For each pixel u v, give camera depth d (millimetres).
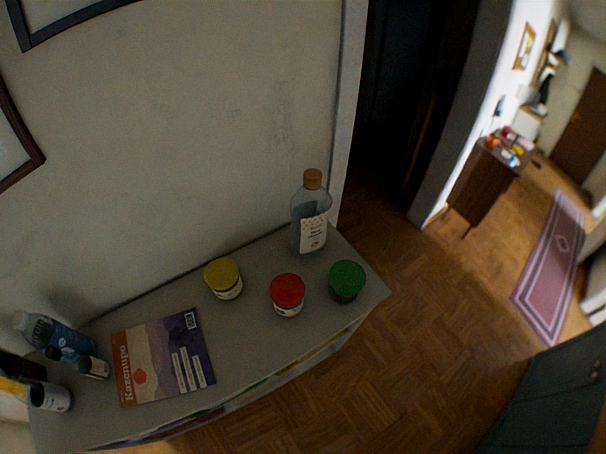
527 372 937
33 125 221
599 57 1058
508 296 1395
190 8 252
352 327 902
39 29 141
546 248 1626
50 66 189
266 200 646
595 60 1154
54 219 334
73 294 463
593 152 1871
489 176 1310
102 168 346
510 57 835
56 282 411
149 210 463
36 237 324
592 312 1084
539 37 881
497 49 719
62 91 225
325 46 412
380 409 1063
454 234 1803
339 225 1898
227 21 295
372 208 2006
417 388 1111
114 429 363
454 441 858
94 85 252
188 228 560
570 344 714
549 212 1939
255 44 348
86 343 449
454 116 1159
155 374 462
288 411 1092
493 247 1694
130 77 279
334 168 681
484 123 1211
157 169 416
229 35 315
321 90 489
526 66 1021
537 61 1150
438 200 1583
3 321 343
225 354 508
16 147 214
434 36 2941
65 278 423
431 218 1831
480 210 1480
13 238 287
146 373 462
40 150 249
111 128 313
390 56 2313
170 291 610
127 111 312
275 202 671
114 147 337
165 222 508
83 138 292
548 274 1447
